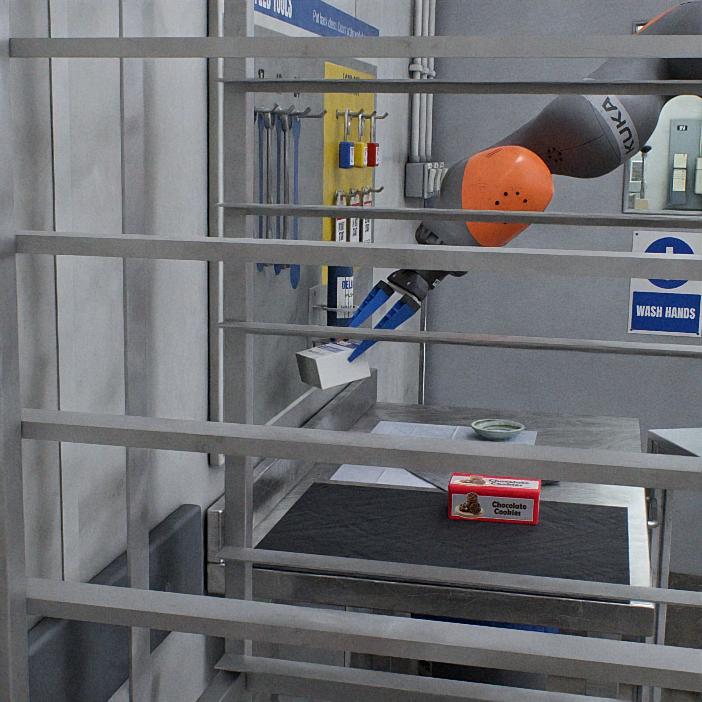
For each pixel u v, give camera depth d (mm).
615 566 1498
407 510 1713
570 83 1118
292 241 755
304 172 1810
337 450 744
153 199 1266
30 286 1007
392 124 2580
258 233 1592
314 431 777
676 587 3090
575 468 711
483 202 1672
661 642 2219
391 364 2724
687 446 2062
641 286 2995
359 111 1985
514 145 1784
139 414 1036
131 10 973
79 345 1107
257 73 1550
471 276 3117
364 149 2097
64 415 810
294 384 1819
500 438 2123
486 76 3025
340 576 1454
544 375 3103
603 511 1725
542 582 1203
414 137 2773
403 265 716
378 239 2494
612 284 3017
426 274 1702
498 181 1666
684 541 3067
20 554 800
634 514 1717
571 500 1780
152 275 1274
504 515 1662
